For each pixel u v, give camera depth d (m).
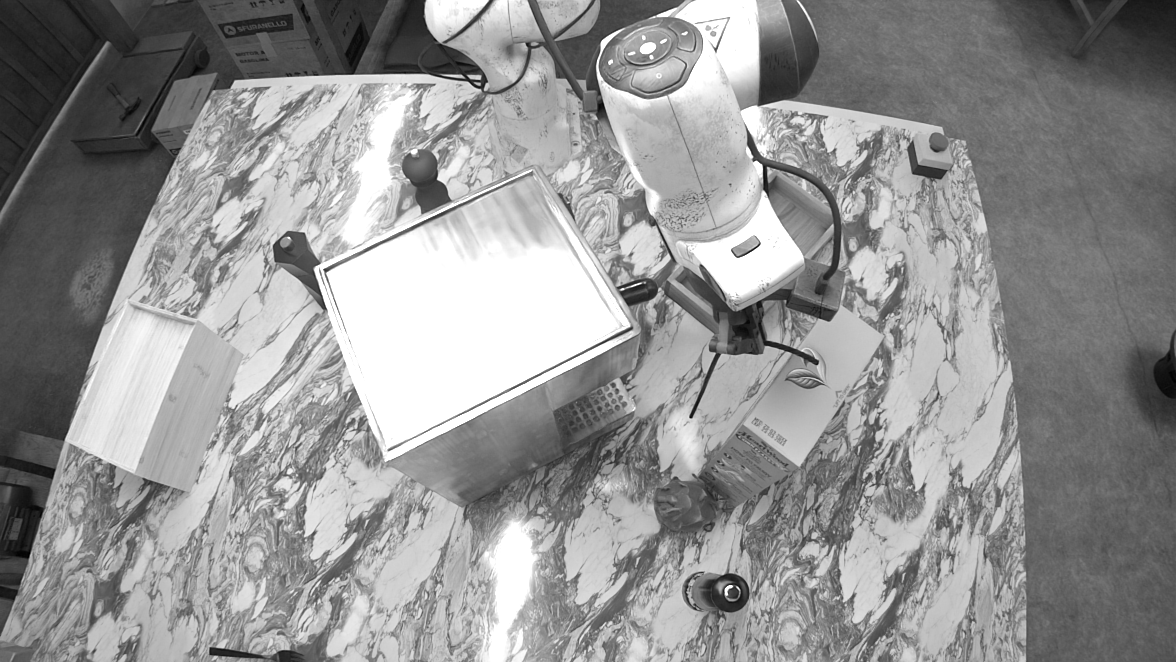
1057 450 1.760
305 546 0.866
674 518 0.795
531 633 0.817
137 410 0.821
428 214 0.668
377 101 1.208
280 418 0.946
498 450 0.712
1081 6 2.437
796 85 0.434
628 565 0.852
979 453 0.895
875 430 0.918
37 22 2.292
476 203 0.672
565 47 2.480
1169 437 1.751
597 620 0.823
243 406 0.955
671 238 0.459
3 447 1.710
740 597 0.635
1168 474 1.699
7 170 2.267
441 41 0.835
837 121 1.163
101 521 0.874
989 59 2.488
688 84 0.350
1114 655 1.486
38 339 2.010
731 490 0.823
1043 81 2.445
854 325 0.644
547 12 0.791
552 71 0.942
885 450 0.905
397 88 1.221
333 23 2.195
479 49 0.843
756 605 0.824
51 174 2.362
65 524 0.870
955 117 2.324
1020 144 2.275
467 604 0.834
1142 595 1.550
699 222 0.430
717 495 0.888
